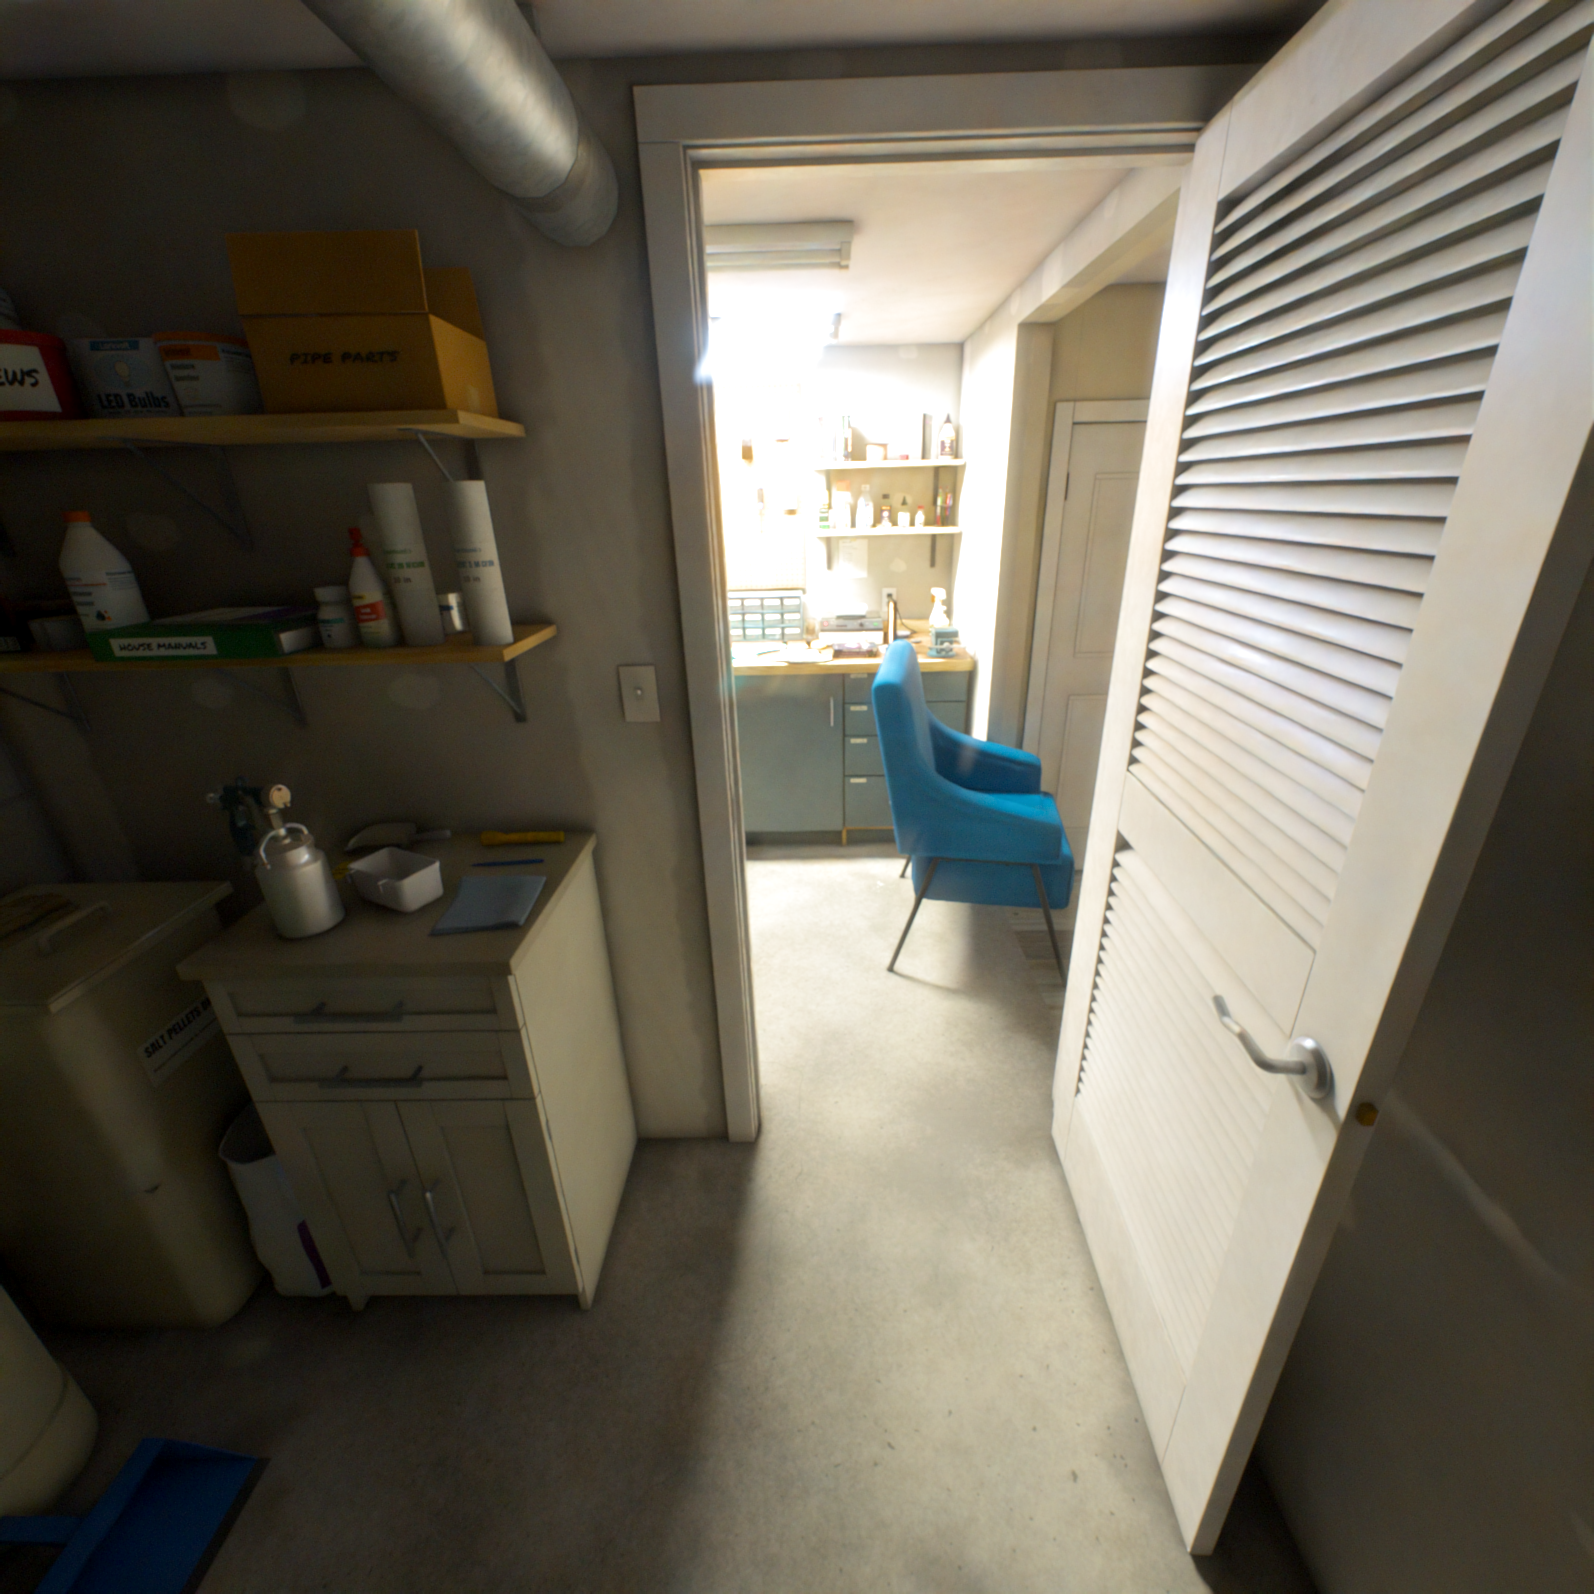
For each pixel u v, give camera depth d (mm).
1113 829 1419
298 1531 1179
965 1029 2239
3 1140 1264
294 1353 1428
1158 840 1216
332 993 1165
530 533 1306
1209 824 1077
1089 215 1700
